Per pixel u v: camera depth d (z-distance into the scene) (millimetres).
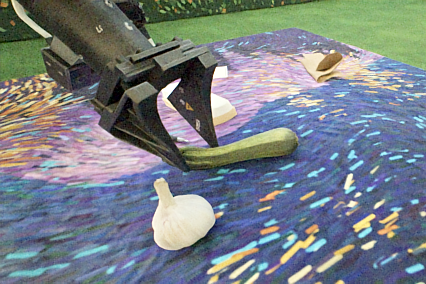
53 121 389
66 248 234
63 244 237
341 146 359
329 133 382
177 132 375
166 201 208
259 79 521
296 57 622
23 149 338
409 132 389
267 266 225
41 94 452
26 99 438
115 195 282
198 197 240
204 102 267
